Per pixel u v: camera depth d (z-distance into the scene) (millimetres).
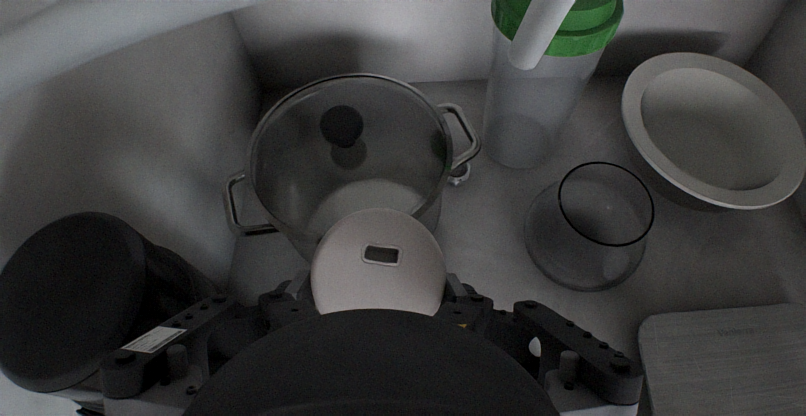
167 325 124
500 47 452
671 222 396
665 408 303
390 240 181
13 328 129
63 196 202
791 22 383
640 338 329
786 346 315
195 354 123
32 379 121
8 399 159
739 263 372
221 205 384
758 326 325
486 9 411
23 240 176
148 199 275
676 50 449
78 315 130
